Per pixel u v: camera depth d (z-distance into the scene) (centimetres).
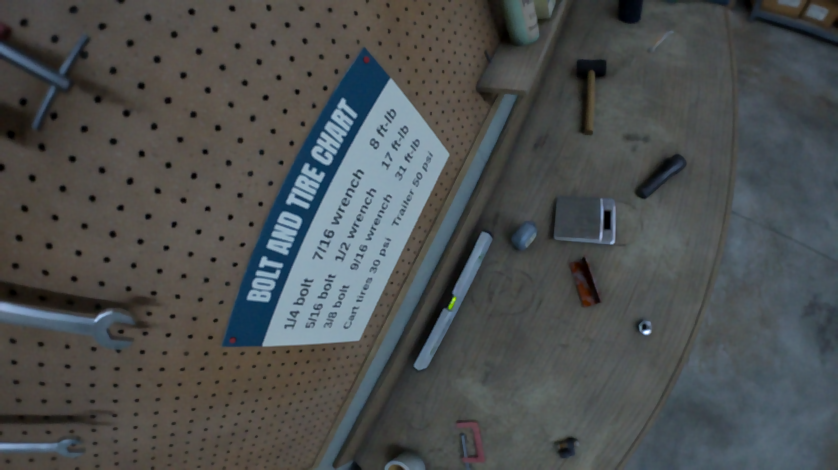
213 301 24.6
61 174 10.0
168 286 20.1
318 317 38.5
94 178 12.3
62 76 6.1
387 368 68.8
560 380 55.0
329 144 29.0
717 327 87.0
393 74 31.7
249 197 24.2
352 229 37.4
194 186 19.4
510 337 63.8
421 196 47.5
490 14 41.0
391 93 32.6
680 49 52.6
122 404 17.4
